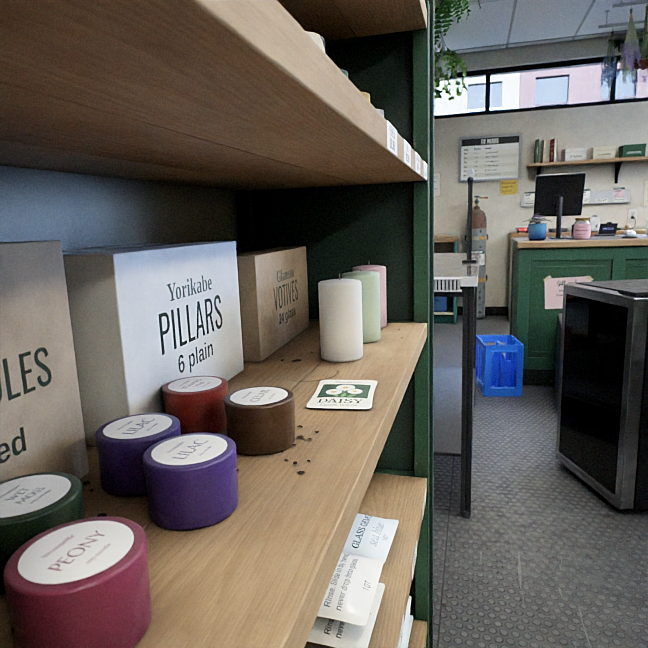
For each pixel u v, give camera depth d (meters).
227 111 0.374
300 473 0.489
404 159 0.751
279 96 0.336
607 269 3.283
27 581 0.273
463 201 5.904
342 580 0.777
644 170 5.399
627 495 1.950
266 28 0.255
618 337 1.916
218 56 0.252
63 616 0.266
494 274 5.960
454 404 2.529
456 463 2.442
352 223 1.220
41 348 0.446
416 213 1.145
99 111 0.359
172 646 0.294
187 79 0.289
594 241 3.252
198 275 0.696
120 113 0.368
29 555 0.294
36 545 0.303
